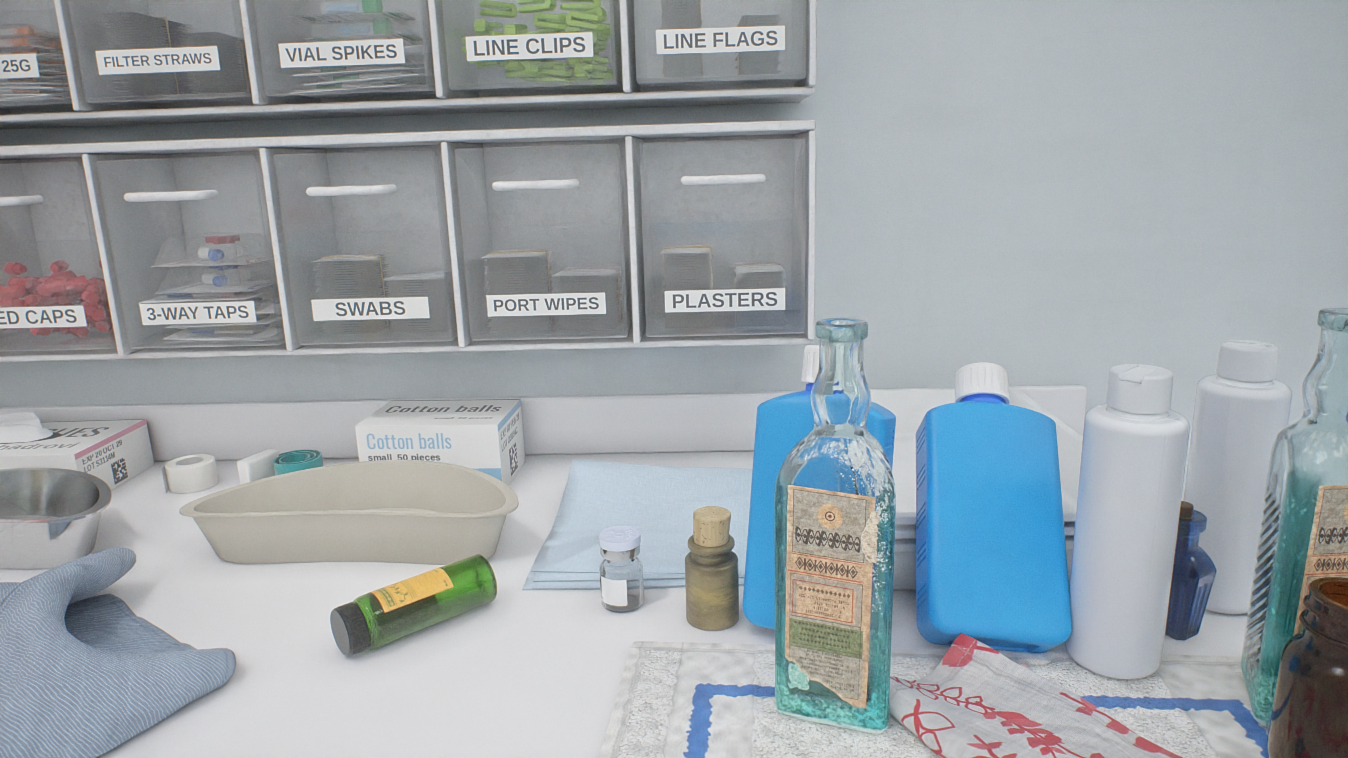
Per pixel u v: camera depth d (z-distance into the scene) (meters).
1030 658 0.496
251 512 0.646
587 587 0.606
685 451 0.883
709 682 0.489
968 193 0.827
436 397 0.891
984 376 0.557
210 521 0.648
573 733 0.455
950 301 0.852
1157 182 0.820
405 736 0.456
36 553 0.655
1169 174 0.818
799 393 0.530
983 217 0.832
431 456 0.784
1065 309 0.851
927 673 0.491
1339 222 0.824
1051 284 0.846
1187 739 0.429
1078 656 0.487
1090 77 0.800
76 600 0.563
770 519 0.531
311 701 0.489
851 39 0.798
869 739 0.437
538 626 0.561
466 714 0.473
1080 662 0.486
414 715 0.474
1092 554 0.469
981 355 0.864
